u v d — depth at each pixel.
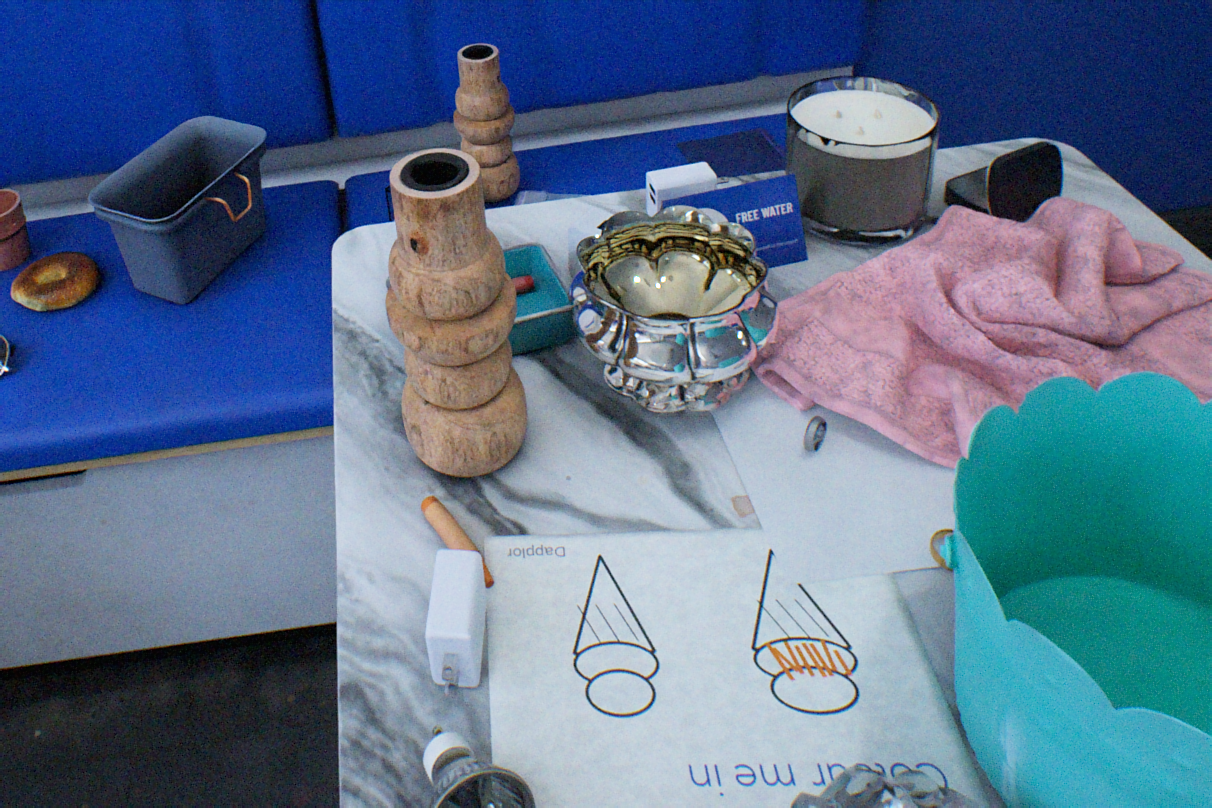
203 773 1.248
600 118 1.571
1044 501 0.524
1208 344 0.660
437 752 0.487
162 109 1.459
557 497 0.629
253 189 1.329
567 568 0.587
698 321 0.628
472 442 0.627
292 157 1.572
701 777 0.484
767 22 1.462
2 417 1.141
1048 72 1.612
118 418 1.121
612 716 0.513
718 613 0.552
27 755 1.294
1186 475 0.505
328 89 1.526
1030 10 1.564
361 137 1.563
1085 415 0.507
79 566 1.230
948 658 0.517
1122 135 1.669
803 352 0.670
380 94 1.470
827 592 0.555
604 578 0.578
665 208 0.717
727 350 0.630
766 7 1.453
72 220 1.465
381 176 1.464
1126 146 1.679
